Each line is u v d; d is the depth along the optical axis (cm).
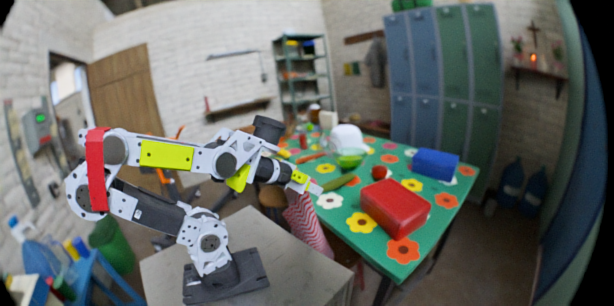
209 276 32.1
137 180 193.2
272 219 170.3
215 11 204.1
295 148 115.6
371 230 47.5
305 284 35.5
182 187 227.9
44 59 47.8
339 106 331.7
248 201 202.6
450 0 110.1
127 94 165.1
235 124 264.6
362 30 230.0
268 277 38.2
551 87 49.0
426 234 40.6
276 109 288.3
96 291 66.1
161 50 187.4
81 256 48.9
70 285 30.5
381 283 43.4
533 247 52.8
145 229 163.9
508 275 52.6
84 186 15.8
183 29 193.0
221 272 32.8
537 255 44.8
